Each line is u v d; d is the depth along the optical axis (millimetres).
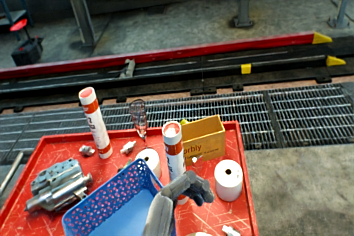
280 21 3231
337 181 1613
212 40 3154
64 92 2758
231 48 2781
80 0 3358
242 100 2306
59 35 4035
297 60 2403
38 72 3107
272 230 1465
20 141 2395
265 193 1631
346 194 1546
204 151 865
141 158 778
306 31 2686
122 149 958
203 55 2867
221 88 2466
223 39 3129
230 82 2448
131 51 3279
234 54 2790
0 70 3154
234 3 3860
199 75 2540
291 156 1796
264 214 1537
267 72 2470
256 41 2721
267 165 1774
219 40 3127
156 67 2848
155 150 959
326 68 2374
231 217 735
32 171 980
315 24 3042
